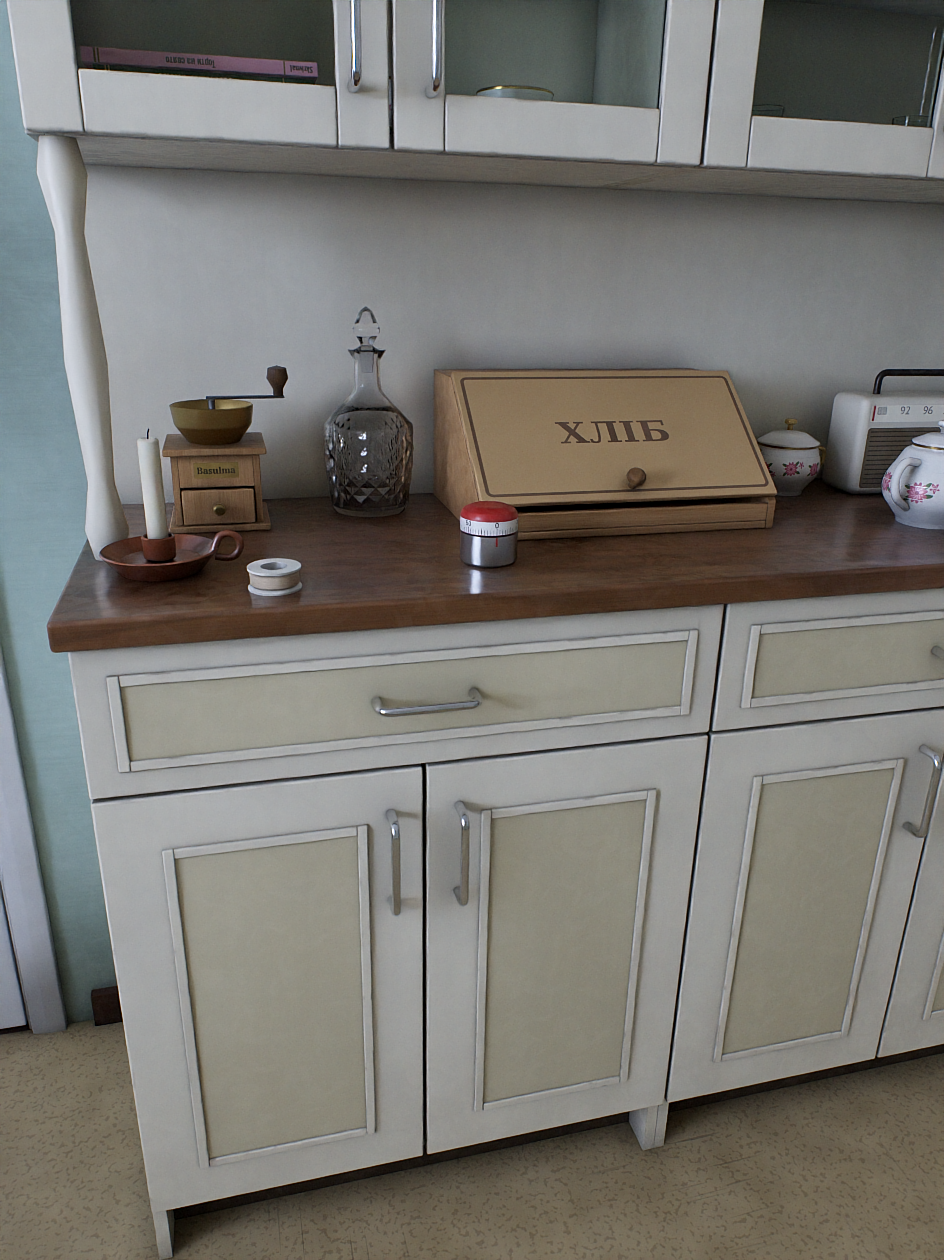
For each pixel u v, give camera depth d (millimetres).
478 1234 1185
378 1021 1078
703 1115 1360
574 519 1099
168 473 1220
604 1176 1265
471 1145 1284
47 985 1451
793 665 1048
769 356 1378
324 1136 1115
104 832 908
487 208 1205
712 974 1190
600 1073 1200
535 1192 1241
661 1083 1237
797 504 1297
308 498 1272
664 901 1125
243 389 1207
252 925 987
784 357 1385
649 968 1158
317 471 1269
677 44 932
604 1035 1177
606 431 1152
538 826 1037
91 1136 1307
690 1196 1240
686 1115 1360
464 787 995
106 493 962
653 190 1248
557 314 1276
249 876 965
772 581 986
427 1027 1101
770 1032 1255
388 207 1175
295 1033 1052
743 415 1210
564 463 1114
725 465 1160
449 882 1034
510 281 1245
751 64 956
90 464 949
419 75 883
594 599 939
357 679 918
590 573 976
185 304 1155
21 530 1219
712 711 1051
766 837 1129
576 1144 1311
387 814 976
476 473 1082
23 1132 1311
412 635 917
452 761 987
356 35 828
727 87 958
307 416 1240
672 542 1097
